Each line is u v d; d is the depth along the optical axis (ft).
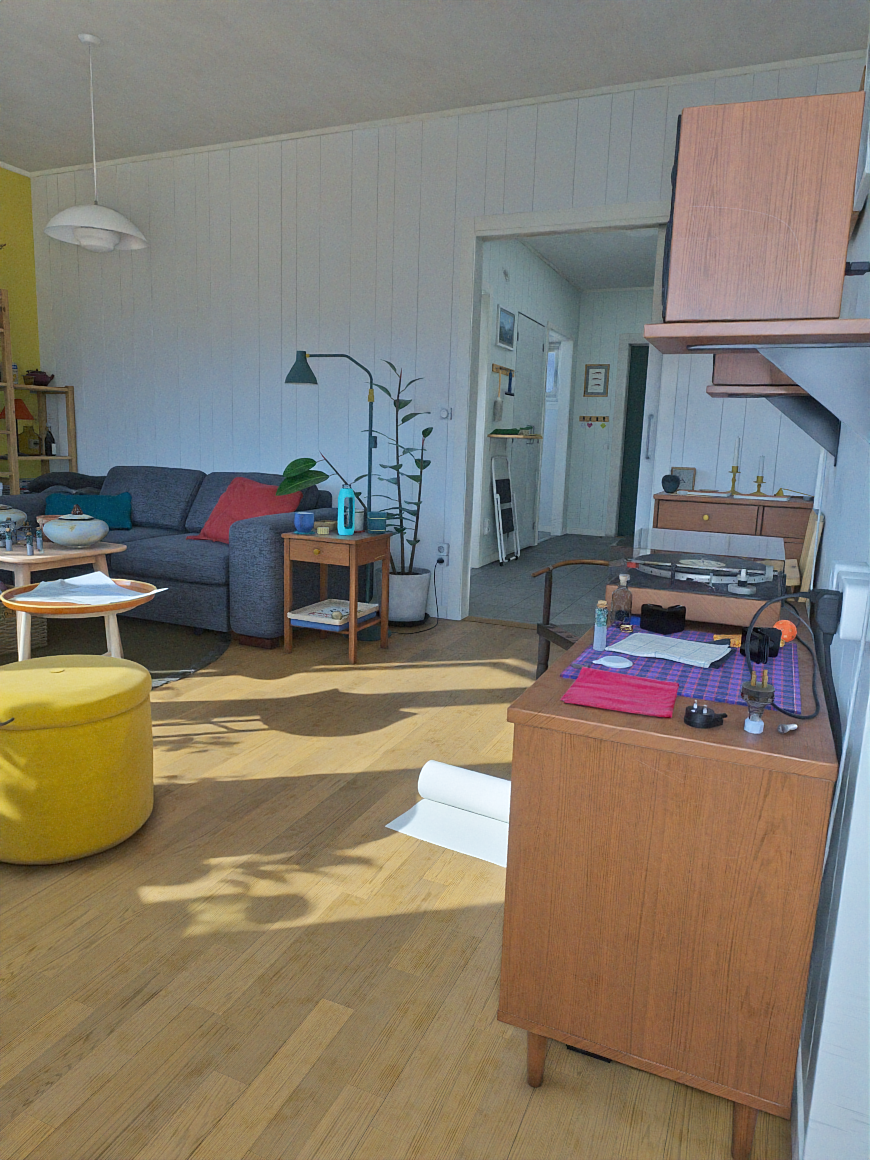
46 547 10.102
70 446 16.865
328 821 6.454
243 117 13.155
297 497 12.908
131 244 11.698
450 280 13.035
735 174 2.783
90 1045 4.014
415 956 4.801
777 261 2.784
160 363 15.757
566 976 3.521
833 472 5.827
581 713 3.381
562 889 3.465
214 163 14.550
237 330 14.892
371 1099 3.747
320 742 8.119
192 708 8.987
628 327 26.305
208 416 15.468
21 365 16.688
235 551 11.421
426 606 14.098
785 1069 3.178
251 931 4.987
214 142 14.332
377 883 5.578
